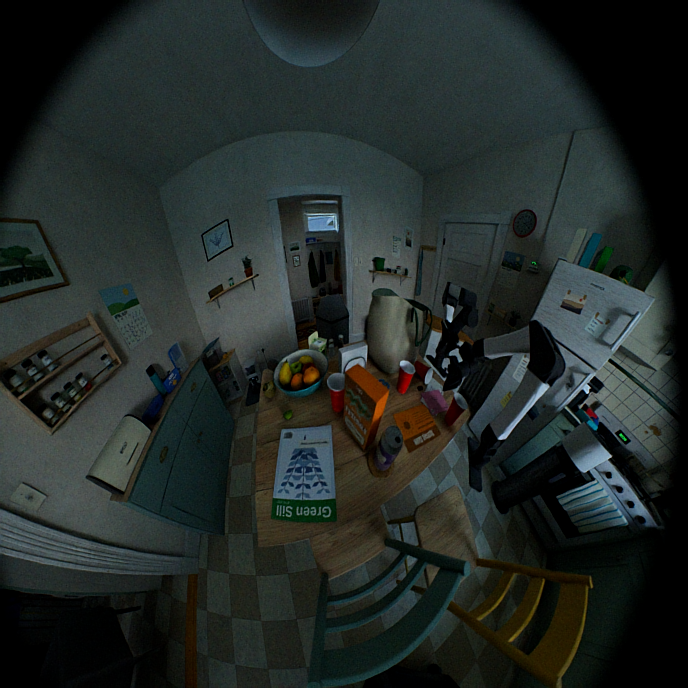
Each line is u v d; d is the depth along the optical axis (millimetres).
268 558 673
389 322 516
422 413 456
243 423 1542
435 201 711
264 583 545
